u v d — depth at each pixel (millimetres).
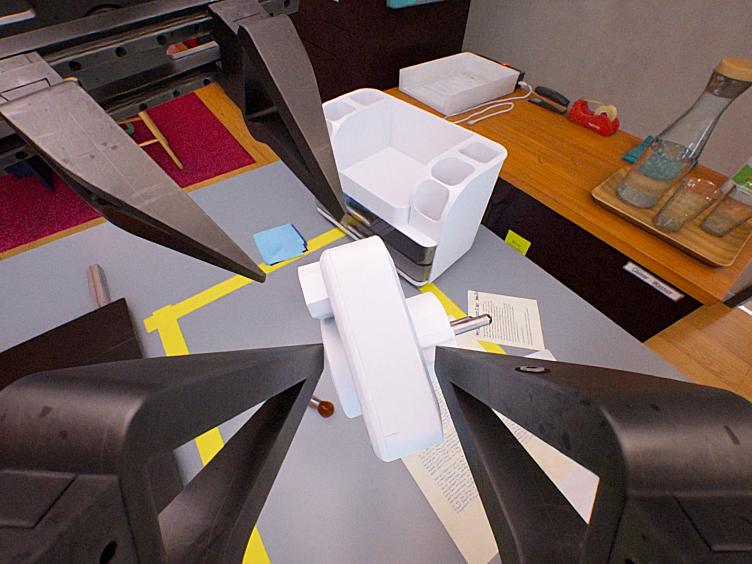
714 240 659
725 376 1411
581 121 965
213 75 138
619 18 1467
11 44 87
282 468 405
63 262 611
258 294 573
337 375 106
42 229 1892
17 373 447
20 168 2163
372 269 89
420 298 124
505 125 961
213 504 61
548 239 823
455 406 88
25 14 96
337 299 87
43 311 542
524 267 624
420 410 84
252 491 64
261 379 65
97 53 99
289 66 116
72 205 2031
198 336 519
